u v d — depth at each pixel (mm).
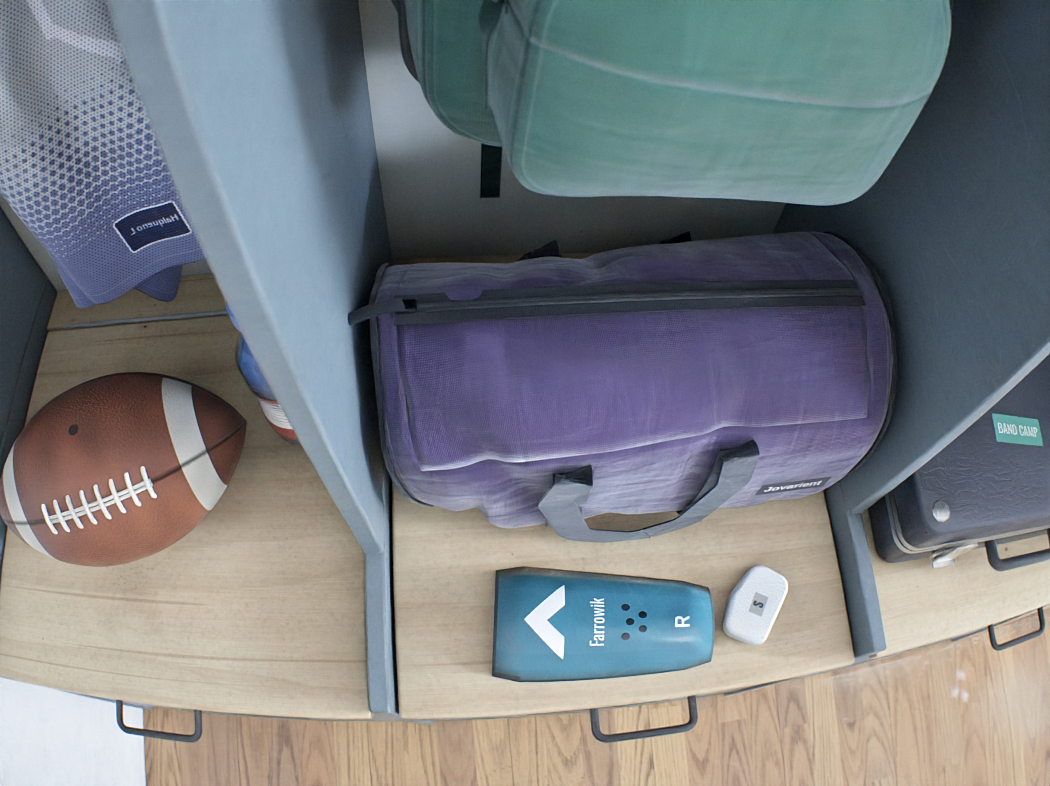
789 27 238
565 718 960
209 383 698
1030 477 583
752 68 258
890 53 250
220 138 207
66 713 677
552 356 480
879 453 577
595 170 332
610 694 577
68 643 549
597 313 491
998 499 570
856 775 914
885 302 518
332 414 405
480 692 573
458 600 611
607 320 492
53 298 735
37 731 598
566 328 487
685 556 642
